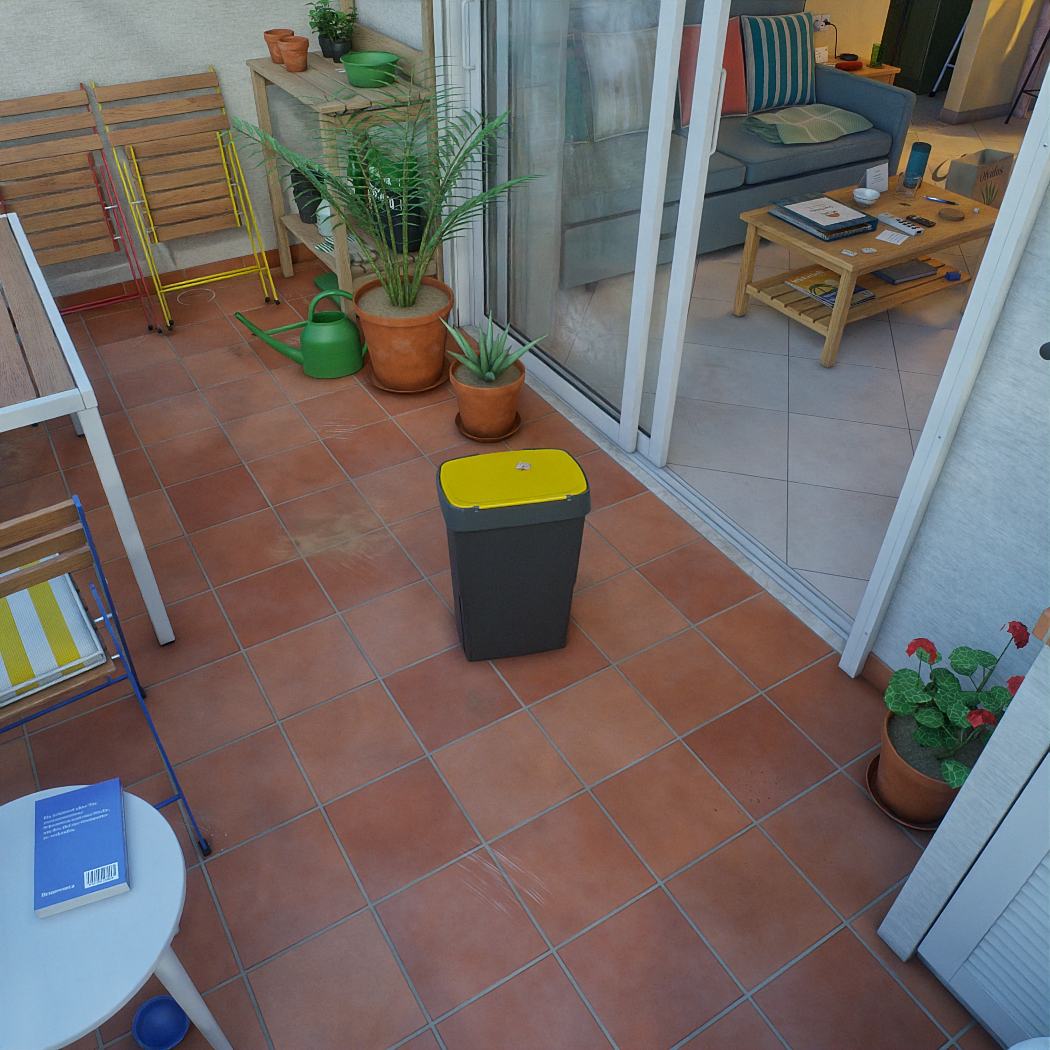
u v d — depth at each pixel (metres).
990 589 1.754
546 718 2.040
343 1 3.311
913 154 3.524
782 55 4.266
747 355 3.352
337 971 1.592
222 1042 1.432
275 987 1.568
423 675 2.131
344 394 3.094
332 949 1.623
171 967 1.251
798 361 3.325
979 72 5.660
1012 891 1.329
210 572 2.393
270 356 3.289
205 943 1.626
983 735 1.707
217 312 3.557
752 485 2.729
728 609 2.320
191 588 2.345
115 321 3.488
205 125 3.311
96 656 1.540
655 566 2.441
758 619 2.292
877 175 3.515
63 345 1.865
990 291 1.513
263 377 3.173
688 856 1.779
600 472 2.768
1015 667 1.761
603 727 2.023
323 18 3.222
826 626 2.275
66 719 2.012
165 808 1.840
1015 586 1.701
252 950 1.618
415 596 2.337
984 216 3.381
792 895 1.717
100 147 3.155
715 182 3.757
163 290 3.358
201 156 3.324
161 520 2.556
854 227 3.201
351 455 2.816
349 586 2.361
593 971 1.601
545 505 1.860
